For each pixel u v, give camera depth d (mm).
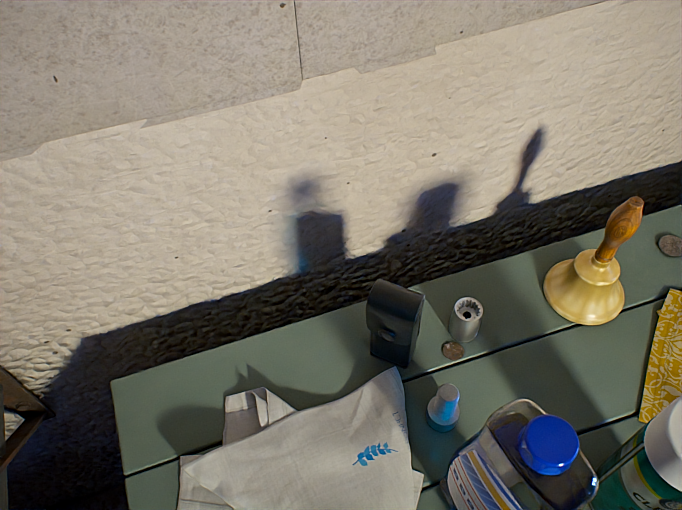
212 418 647
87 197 570
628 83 689
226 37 478
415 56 558
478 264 928
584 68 646
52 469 1006
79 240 608
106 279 667
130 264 659
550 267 732
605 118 728
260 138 577
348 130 606
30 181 534
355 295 877
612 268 661
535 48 598
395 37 531
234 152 581
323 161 629
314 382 664
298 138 592
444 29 542
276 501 579
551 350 677
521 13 556
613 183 855
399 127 623
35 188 542
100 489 1127
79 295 677
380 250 797
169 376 673
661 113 756
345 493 584
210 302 769
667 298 702
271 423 626
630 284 718
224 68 499
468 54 577
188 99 512
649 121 762
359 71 551
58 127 496
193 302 759
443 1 518
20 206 552
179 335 813
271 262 741
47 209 565
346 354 680
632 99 713
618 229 599
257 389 653
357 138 618
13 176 524
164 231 637
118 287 687
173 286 719
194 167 580
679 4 617
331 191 672
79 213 582
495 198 789
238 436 634
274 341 691
